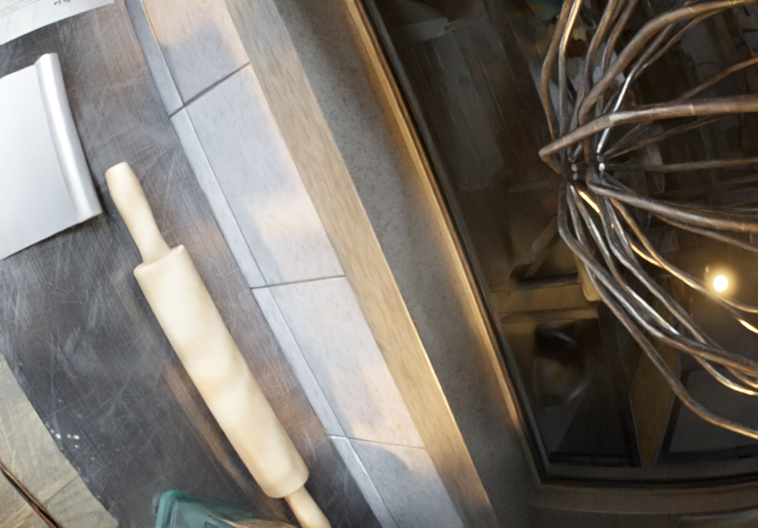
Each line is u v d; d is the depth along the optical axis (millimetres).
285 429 546
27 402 351
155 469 433
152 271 417
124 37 449
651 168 202
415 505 603
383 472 604
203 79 465
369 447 593
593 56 157
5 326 349
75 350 395
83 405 393
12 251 358
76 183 390
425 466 551
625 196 129
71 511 358
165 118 481
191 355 439
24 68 368
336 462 591
